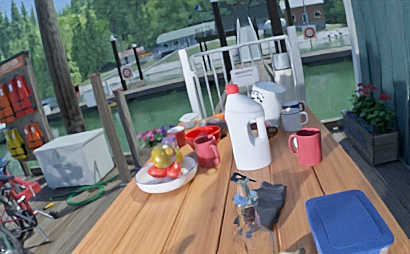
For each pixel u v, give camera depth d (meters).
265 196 0.668
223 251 0.535
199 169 0.975
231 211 0.674
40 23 3.347
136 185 0.956
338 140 2.674
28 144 3.397
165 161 0.854
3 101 3.259
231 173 0.887
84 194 2.814
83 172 2.949
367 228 0.375
